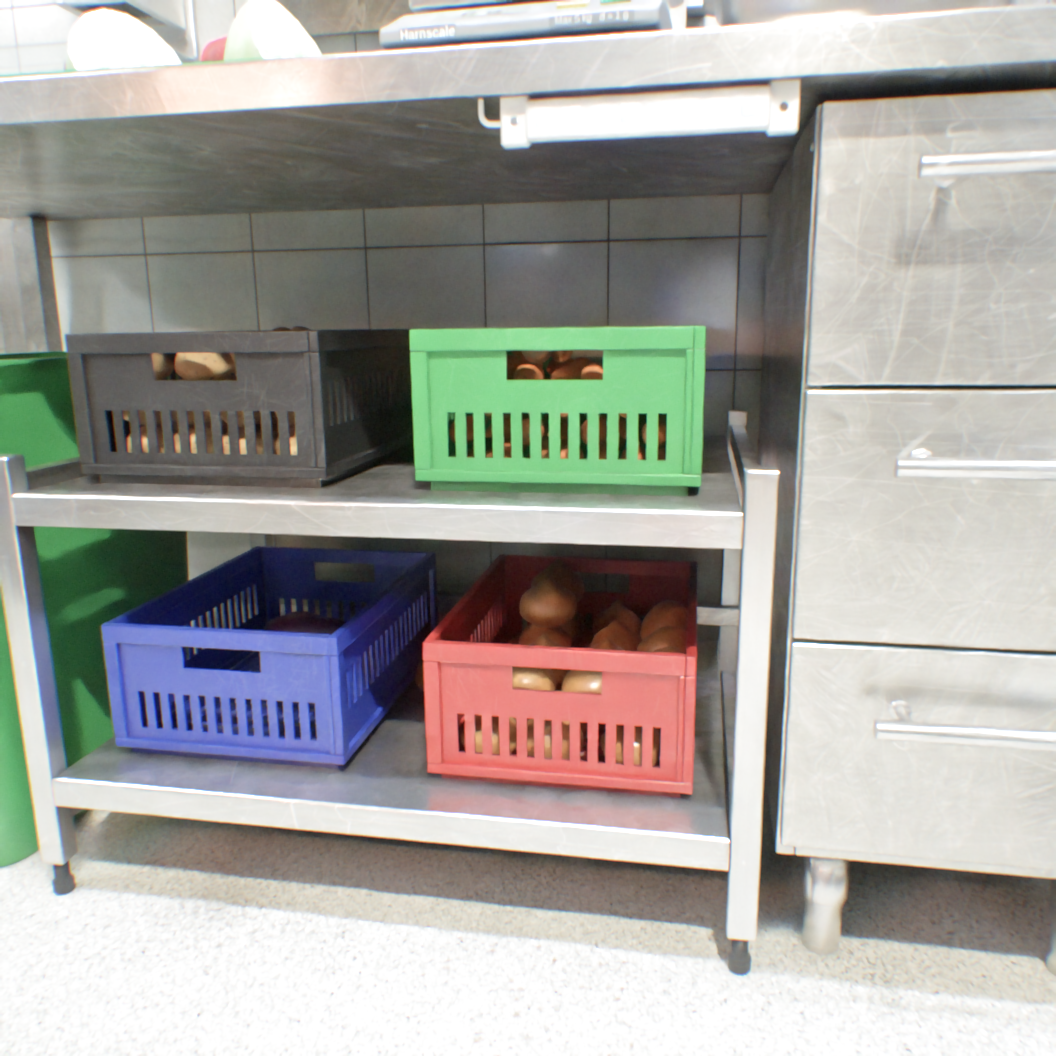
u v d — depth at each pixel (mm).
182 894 1096
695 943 998
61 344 1575
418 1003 915
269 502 925
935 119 720
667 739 977
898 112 724
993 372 753
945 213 733
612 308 1425
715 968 959
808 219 787
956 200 730
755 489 830
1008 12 665
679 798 993
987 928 1017
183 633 1053
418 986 939
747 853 911
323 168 1087
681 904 1065
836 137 736
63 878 1095
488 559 1557
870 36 685
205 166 1063
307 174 1128
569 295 1433
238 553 1644
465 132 894
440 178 1171
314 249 1494
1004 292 738
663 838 925
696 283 1394
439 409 944
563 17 734
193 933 1025
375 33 1401
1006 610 793
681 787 979
